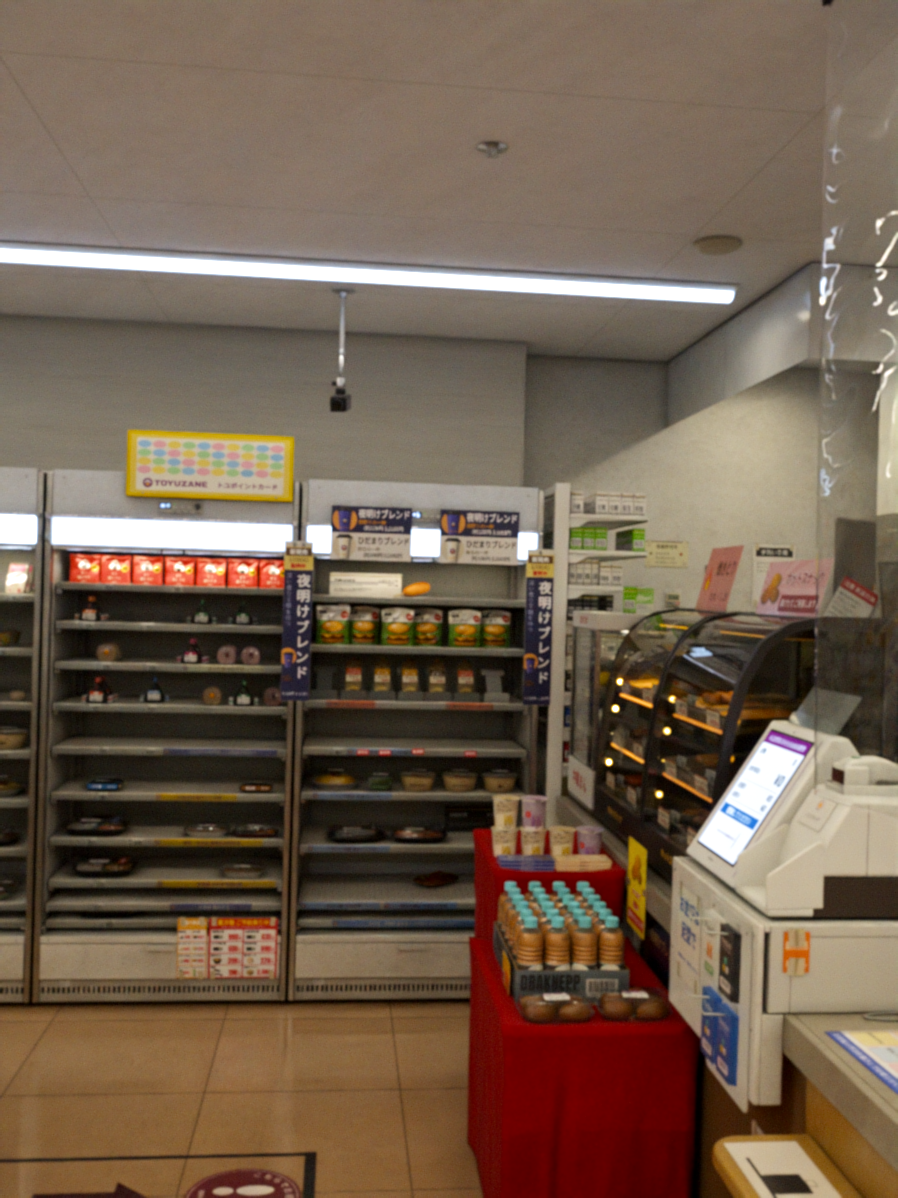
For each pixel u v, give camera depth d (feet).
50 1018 13.337
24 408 15.989
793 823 7.462
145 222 11.700
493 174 10.077
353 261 12.850
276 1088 11.650
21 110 8.996
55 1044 12.594
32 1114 10.929
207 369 16.247
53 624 13.903
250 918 13.881
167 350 16.188
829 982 6.900
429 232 11.757
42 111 9.003
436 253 12.480
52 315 15.925
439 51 7.811
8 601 15.128
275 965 13.916
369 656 15.631
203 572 14.269
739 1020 7.086
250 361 16.310
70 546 13.685
